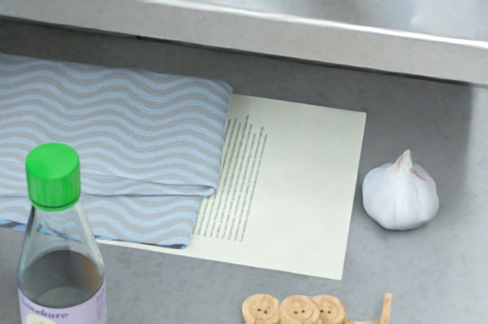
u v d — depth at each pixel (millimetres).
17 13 780
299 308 805
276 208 890
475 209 898
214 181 885
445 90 989
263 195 898
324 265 854
